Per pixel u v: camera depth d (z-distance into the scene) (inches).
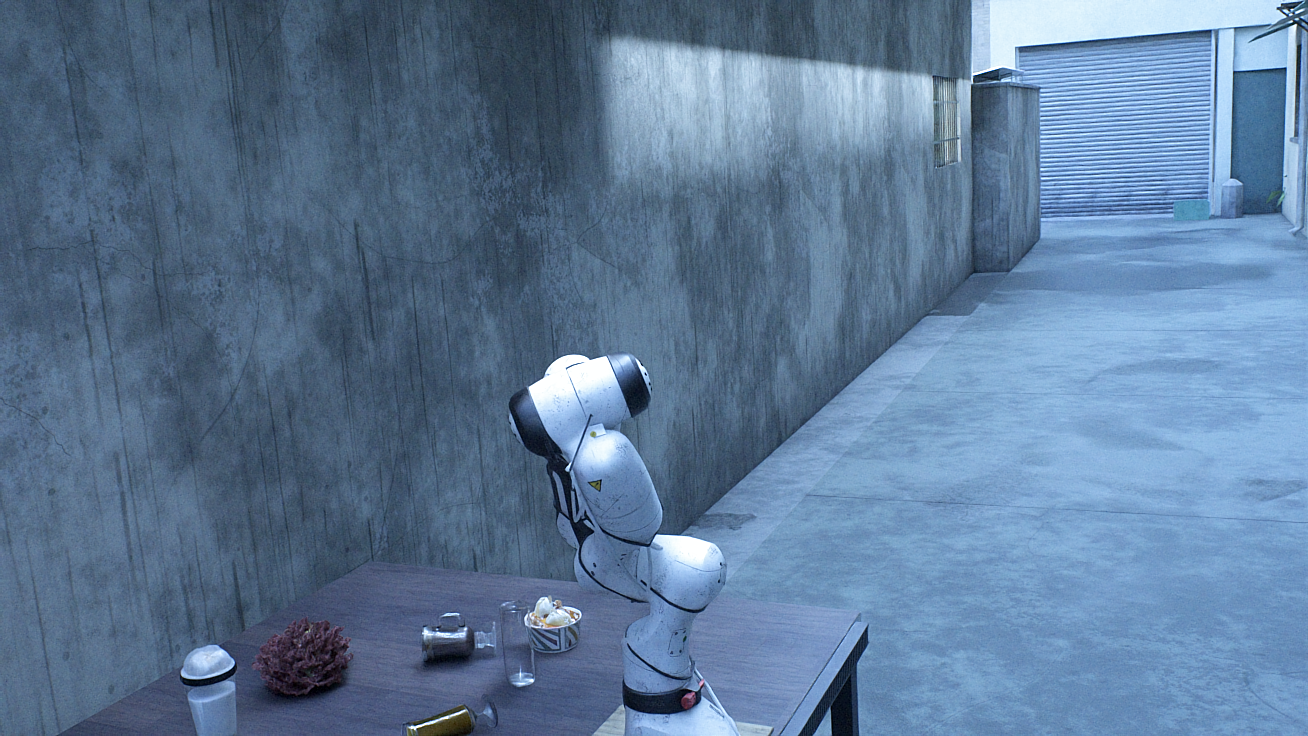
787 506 228.60
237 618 112.48
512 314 159.41
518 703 89.27
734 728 77.52
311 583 122.25
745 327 248.89
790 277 278.58
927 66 435.90
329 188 124.06
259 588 115.18
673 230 211.51
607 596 77.08
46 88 92.49
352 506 128.31
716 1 230.21
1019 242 580.85
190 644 107.05
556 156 170.37
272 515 116.74
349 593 114.27
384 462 133.50
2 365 89.30
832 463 255.64
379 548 132.86
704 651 96.05
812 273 296.08
